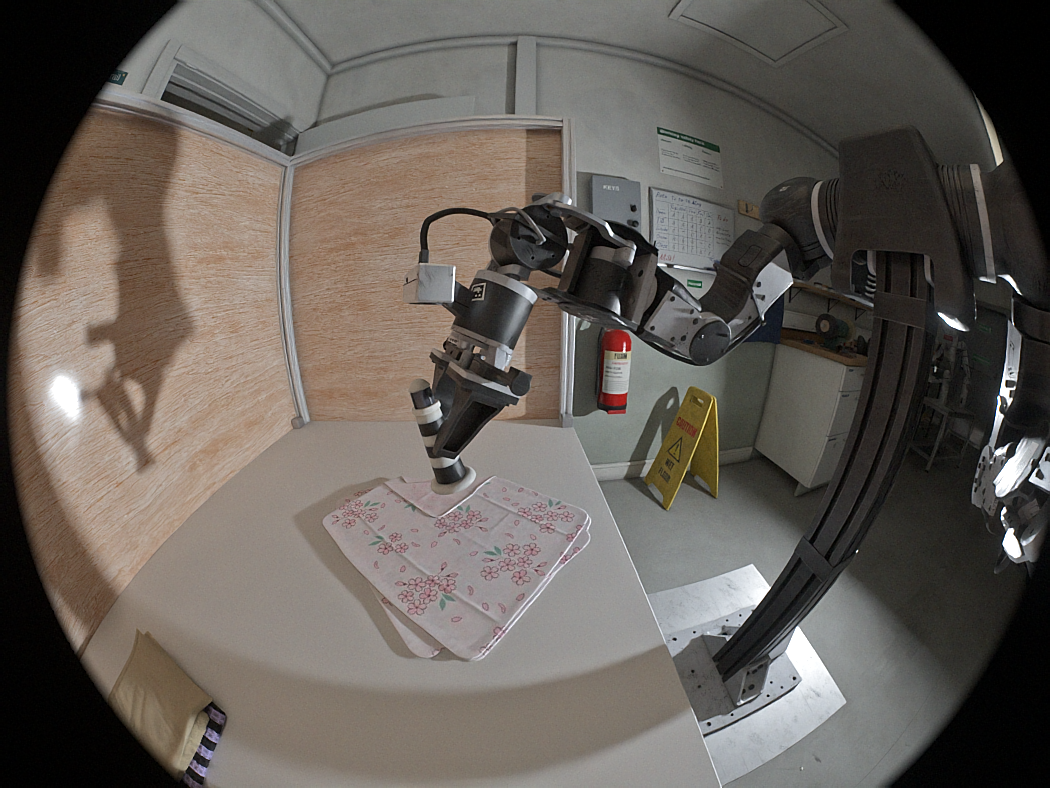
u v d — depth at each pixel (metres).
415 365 0.735
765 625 0.254
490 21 0.714
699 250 1.349
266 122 0.610
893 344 0.138
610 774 0.100
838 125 0.780
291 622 0.207
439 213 0.213
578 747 0.130
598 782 0.094
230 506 0.355
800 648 0.289
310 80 0.693
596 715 0.161
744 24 0.419
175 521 0.246
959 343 0.898
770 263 0.245
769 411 1.653
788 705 0.190
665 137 1.139
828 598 0.666
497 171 0.599
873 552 0.751
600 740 0.135
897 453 0.140
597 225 0.219
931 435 1.574
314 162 0.522
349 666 0.182
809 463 1.276
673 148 1.161
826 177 1.184
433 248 0.648
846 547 0.172
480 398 0.200
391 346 0.714
